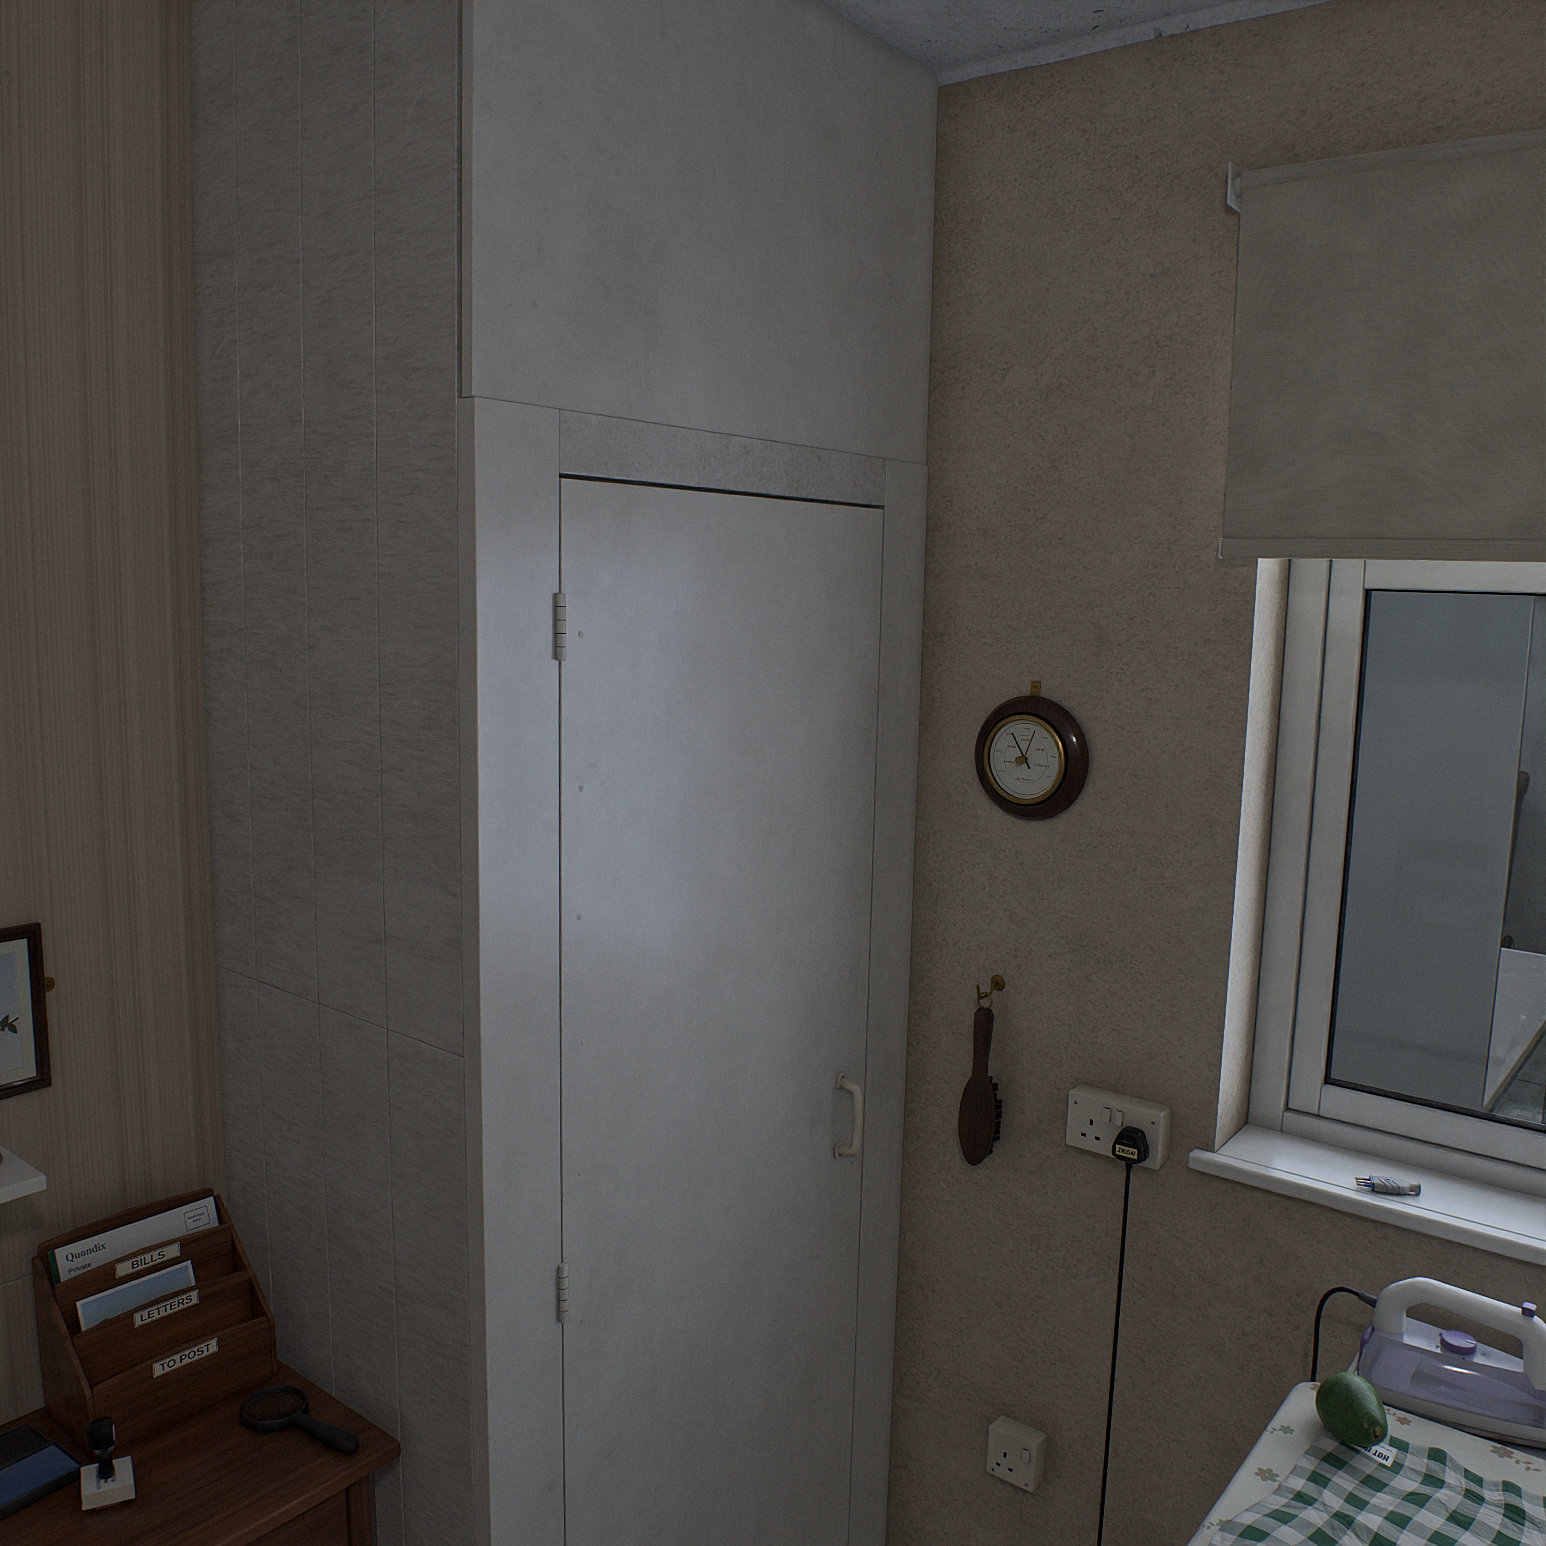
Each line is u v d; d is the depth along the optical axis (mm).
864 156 1865
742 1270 1903
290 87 1522
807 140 1761
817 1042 1994
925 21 1804
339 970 1626
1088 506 1916
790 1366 2029
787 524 1807
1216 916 1857
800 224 1768
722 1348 1885
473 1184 1502
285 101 1530
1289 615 1885
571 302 1466
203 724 1765
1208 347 1785
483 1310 1516
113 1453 1565
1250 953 1922
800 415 1810
